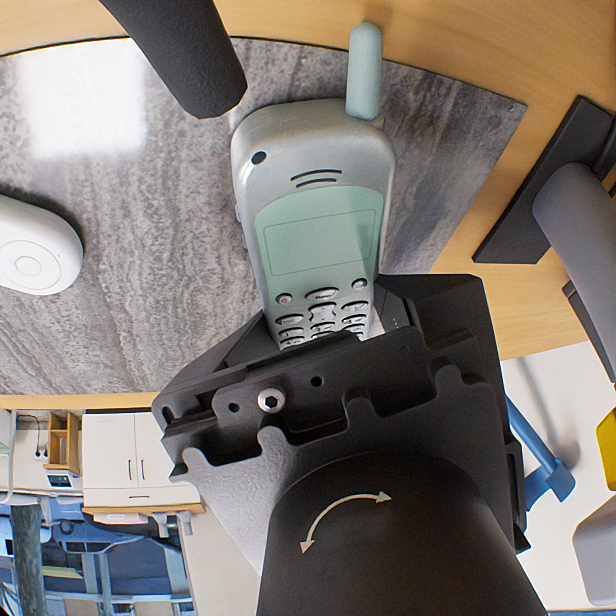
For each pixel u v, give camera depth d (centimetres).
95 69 7.2
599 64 9.9
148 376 21.1
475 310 9.6
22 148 8.1
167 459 214.5
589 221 12.9
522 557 55.8
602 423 13.0
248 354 12.6
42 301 13.5
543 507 53.3
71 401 22.1
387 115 11.0
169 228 12.6
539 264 21.6
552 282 24.4
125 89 8.1
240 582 210.2
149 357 19.4
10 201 8.9
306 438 7.9
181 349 19.5
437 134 11.9
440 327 9.7
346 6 7.8
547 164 13.8
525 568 54.3
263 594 5.4
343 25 8.3
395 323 12.6
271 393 7.7
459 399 7.6
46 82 6.9
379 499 6.1
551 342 37.1
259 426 8.2
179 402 9.2
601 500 41.8
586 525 11.1
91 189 10.2
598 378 45.5
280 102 9.8
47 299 13.5
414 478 6.7
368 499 6.2
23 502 191.0
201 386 9.2
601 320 12.7
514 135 12.7
